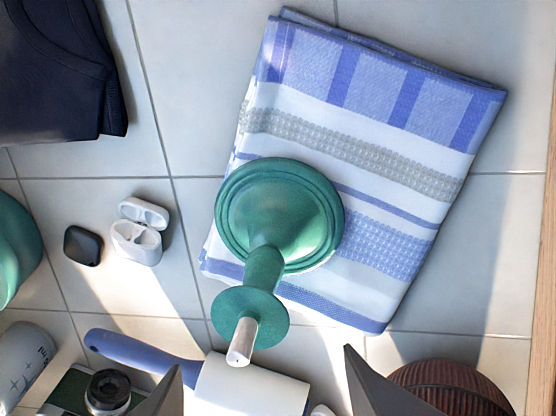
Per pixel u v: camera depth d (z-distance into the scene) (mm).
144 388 647
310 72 406
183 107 465
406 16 392
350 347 234
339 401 585
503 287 477
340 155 439
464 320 502
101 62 451
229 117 460
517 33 381
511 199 438
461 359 523
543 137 410
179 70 450
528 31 379
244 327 354
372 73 396
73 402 614
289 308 541
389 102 405
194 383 563
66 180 529
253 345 379
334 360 560
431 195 434
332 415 583
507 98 403
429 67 396
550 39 378
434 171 425
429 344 523
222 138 470
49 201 546
